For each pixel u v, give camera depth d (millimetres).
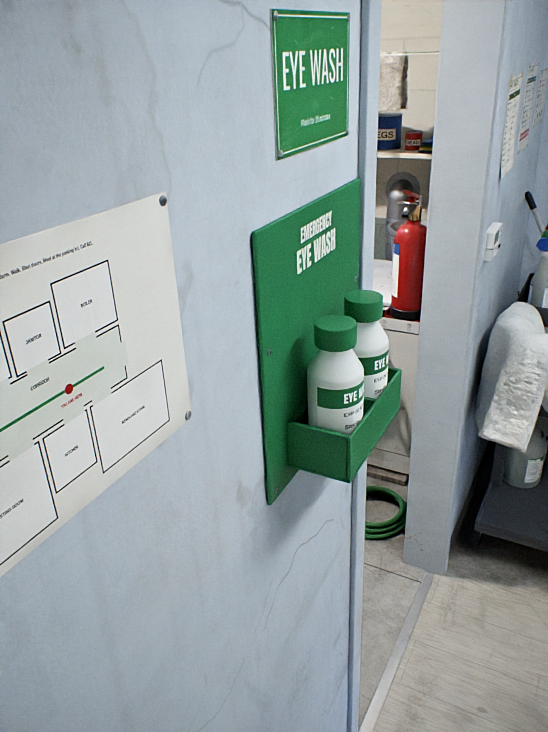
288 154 682
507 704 1918
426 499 2265
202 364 610
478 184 1717
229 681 810
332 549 1099
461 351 1953
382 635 2160
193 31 505
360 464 820
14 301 397
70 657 515
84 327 456
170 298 542
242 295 654
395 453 2859
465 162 1708
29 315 409
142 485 560
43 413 436
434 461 2177
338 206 819
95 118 431
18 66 370
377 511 2728
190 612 682
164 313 538
